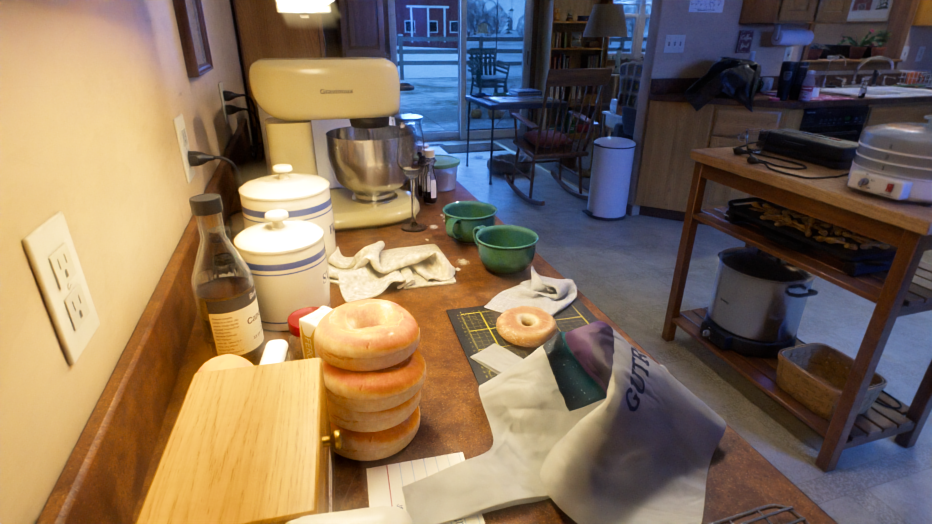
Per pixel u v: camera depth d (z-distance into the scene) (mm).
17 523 337
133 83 695
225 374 456
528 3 6284
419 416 573
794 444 1811
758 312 1985
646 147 3779
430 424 582
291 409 414
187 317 738
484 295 865
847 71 4113
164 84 860
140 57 742
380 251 1023
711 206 3701
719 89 3363
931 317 2625
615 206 3871
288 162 1104
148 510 327
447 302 842
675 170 3745
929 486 1647
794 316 1987
